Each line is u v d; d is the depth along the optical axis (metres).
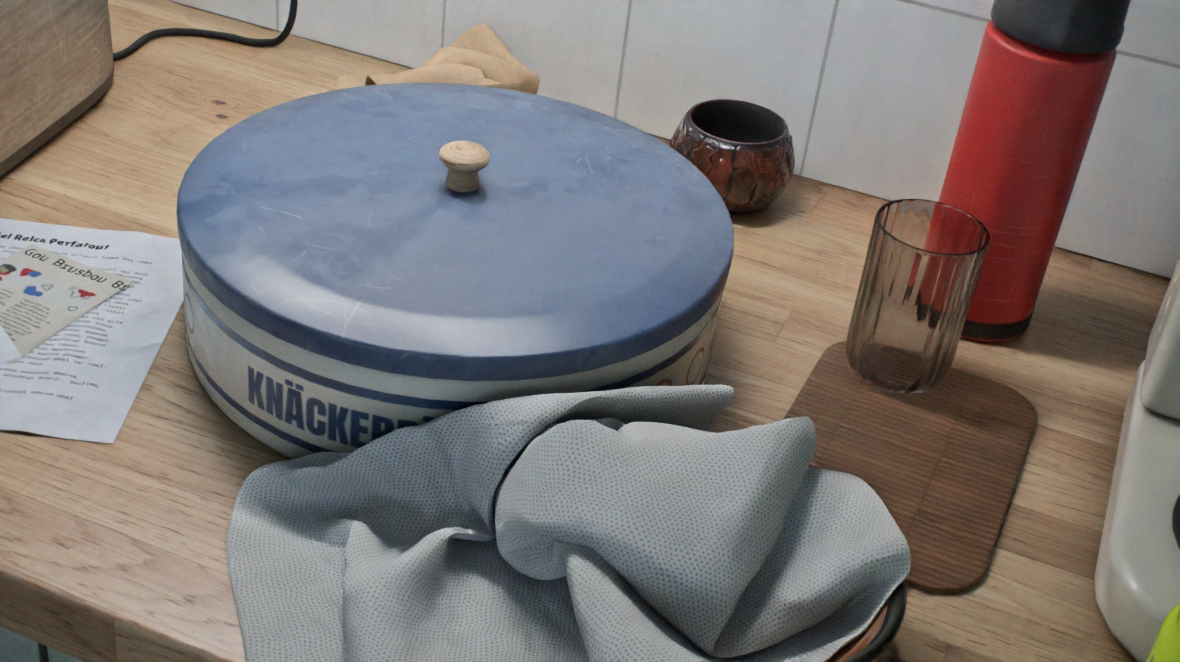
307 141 0.886
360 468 0.748
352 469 0.748
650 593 0.663
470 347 0.739
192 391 0.838
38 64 1.009
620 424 0.754
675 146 1.060
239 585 0.716
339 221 0.813
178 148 1.068
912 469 0.842
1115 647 0.746
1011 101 0.879
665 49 1.123
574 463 0.680
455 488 0.758
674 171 0.908
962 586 0.766
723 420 0.868
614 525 0.663
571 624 0.713
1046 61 0.859
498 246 0.807
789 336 0.948
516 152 0.899
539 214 0.839
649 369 0.790
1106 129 1.026
